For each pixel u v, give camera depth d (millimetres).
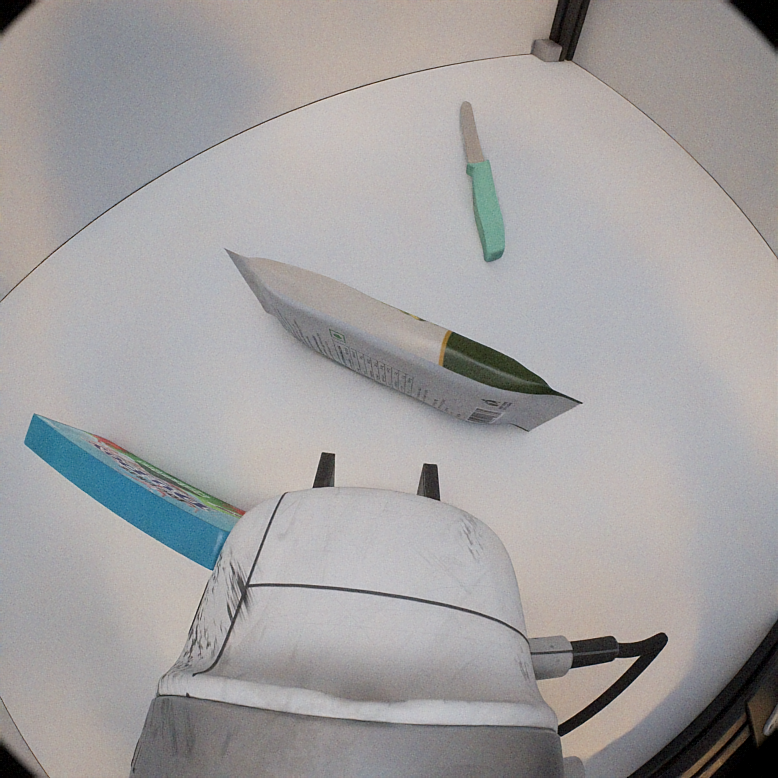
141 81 216
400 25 285
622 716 168
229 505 218
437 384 184
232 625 57
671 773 120
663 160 312
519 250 271
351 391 242
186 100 259
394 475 227
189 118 278
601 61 338
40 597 199
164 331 260
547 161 302
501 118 322
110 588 205
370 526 75
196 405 243
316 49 278
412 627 57
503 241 259
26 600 197
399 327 175
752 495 208
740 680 151
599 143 315
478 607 64
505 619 65
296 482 227
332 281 184
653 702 168
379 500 82
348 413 238
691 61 229
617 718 168
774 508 202
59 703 170
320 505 81
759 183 251
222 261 276
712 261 271
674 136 324
